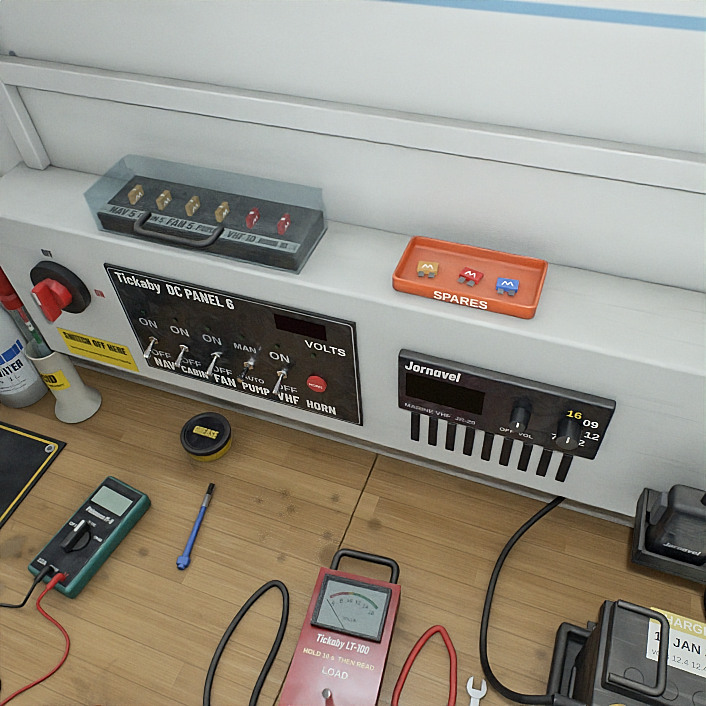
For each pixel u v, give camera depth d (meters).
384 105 0.560
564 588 0.842
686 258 0.563
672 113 0.481
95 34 0.614
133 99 0.634
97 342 0.838
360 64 0.541
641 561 0.621
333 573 0.829
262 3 0.533
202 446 0.980
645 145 0.505
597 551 0.872
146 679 0.795
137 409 1.069
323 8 0.518
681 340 0.543
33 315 0.848
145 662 0.808
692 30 0.438
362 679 0.745
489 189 0.583
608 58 0.469
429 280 0.600
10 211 0.712
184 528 0.924
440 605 0.835
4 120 0.722
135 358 0.833
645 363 0.533
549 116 0.515
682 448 0.591
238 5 0.541
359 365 0.674
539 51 0.483
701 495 0.564
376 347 0.642
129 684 0.792
